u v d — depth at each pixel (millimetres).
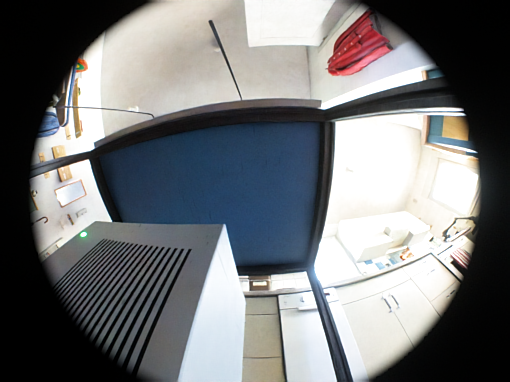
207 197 578
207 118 414
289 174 536
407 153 1941
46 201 800
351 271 1538
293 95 1712
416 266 790
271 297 883
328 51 951
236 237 662
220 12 1089
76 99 969
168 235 178
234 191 566
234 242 676
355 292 793
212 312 108
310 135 474
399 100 138
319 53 1124
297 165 521
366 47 451
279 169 528
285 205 590
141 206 603
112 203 585
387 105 161
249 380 356
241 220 622
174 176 540
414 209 2172
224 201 584
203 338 77
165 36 1209
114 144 440
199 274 119
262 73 1586
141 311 74
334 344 304
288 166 523
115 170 523
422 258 835
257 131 473
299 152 501
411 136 1791
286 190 563
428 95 85
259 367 428
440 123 300
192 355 55
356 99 237
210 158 512
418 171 2021
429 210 1757
